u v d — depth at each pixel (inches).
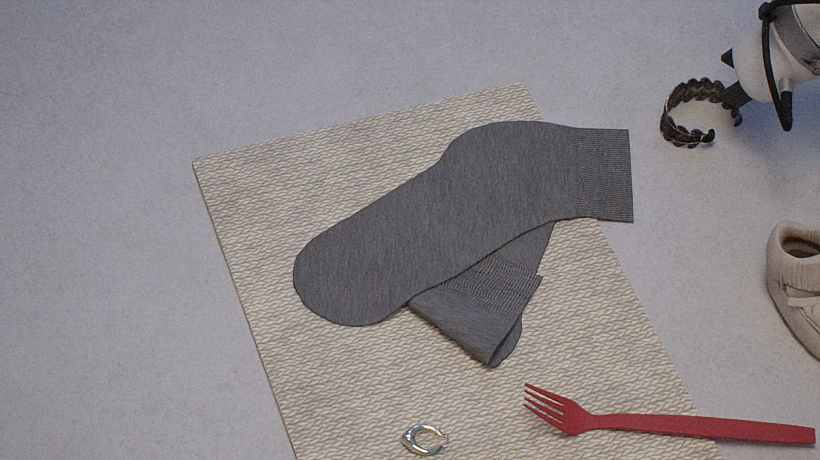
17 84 60.39
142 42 61.66
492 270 55.13
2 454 51.32
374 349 53.48
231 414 52.21
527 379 52.83
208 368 53.22
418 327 53.99
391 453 51.22
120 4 62.82
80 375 53.04
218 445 51.55
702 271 55.59
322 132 58.89
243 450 51.45
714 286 55.23
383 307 54.11
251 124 59.32
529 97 59.92
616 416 51.76
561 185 57.28
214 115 59.56
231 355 53.52
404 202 56.90
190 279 55.28
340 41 61.74
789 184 57.82
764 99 56.26
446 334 53.54
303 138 58.72
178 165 58.18
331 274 55.10
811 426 52.06
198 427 51.93
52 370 53.14
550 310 54.41
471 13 62.64
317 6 62.81
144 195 57.38
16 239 56.23
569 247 55.94
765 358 53.56
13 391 52.67
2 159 58.30
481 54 61.39
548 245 55.99
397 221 56.41
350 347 53.52
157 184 57.67
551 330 53.95
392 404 52.26
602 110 59.80
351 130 58.95
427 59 61.23
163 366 53.25
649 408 52.22
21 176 57.85
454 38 61.87
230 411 52.28
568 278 55.18
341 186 57.44
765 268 55.68
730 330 54.19
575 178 57.55
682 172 58.11
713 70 60.98
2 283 55.15
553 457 51.17
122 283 55.17
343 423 51.84
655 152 58.65
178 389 52.75
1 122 59.31
